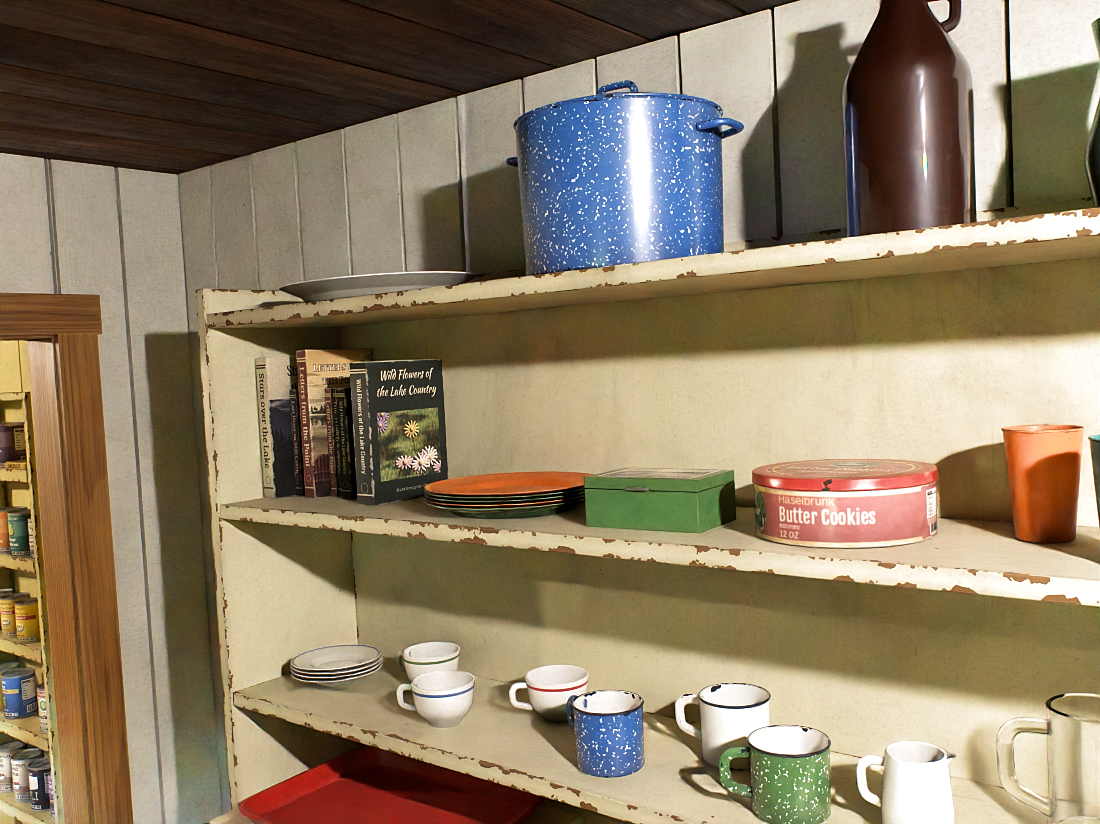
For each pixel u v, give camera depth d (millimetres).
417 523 1317
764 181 1269
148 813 2021
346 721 1450
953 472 1142
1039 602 1095
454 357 1613
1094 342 1044
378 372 1494
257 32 1247
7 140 1728
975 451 1125
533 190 1174
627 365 1407
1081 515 1063
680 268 1044
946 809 1002
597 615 1472
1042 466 969
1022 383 1090
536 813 1485
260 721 1653
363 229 1738
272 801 1548
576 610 1496
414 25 1251
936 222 961
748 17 1266
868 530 995
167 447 2057
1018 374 1092
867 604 1216
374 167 1709
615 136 1111
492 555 1593
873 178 981
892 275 1155
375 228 1719
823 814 1065
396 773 1652
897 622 1195
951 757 1019
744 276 1057
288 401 1656
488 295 1211
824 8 1205
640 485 1166
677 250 1132
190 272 2074
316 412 1612
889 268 1046
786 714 1294
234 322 1535
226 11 1170
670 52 1339
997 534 1038
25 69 1347
